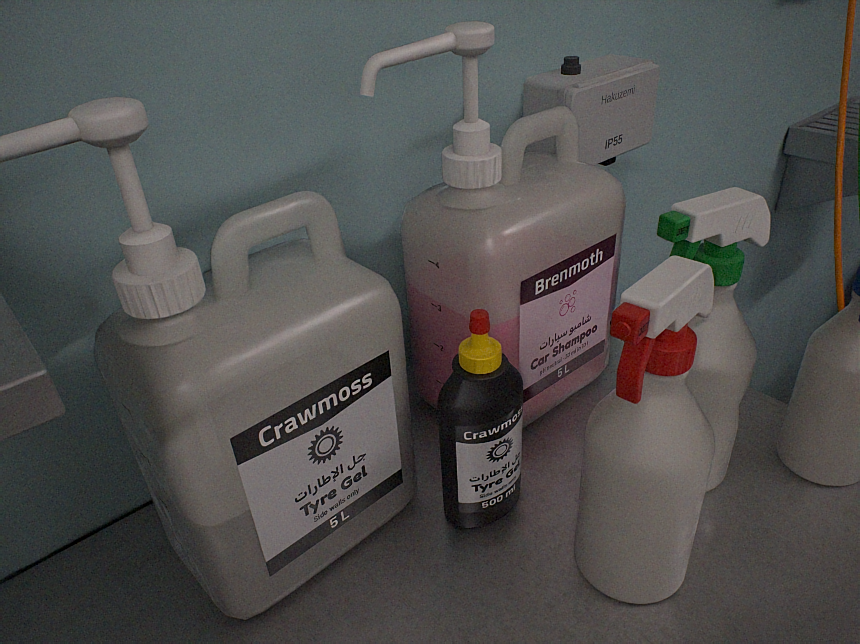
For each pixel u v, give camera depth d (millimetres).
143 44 466
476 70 512
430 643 479
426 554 544
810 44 1118
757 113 1092
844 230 1613
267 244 593
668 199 1015
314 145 584
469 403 492
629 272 1025
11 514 537
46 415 248
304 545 498
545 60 728
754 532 544
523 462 624
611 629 480
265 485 447
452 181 547
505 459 533
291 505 472
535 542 548
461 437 505
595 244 605
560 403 692
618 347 769
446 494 550
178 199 525
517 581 518
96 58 451
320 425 462
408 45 468
